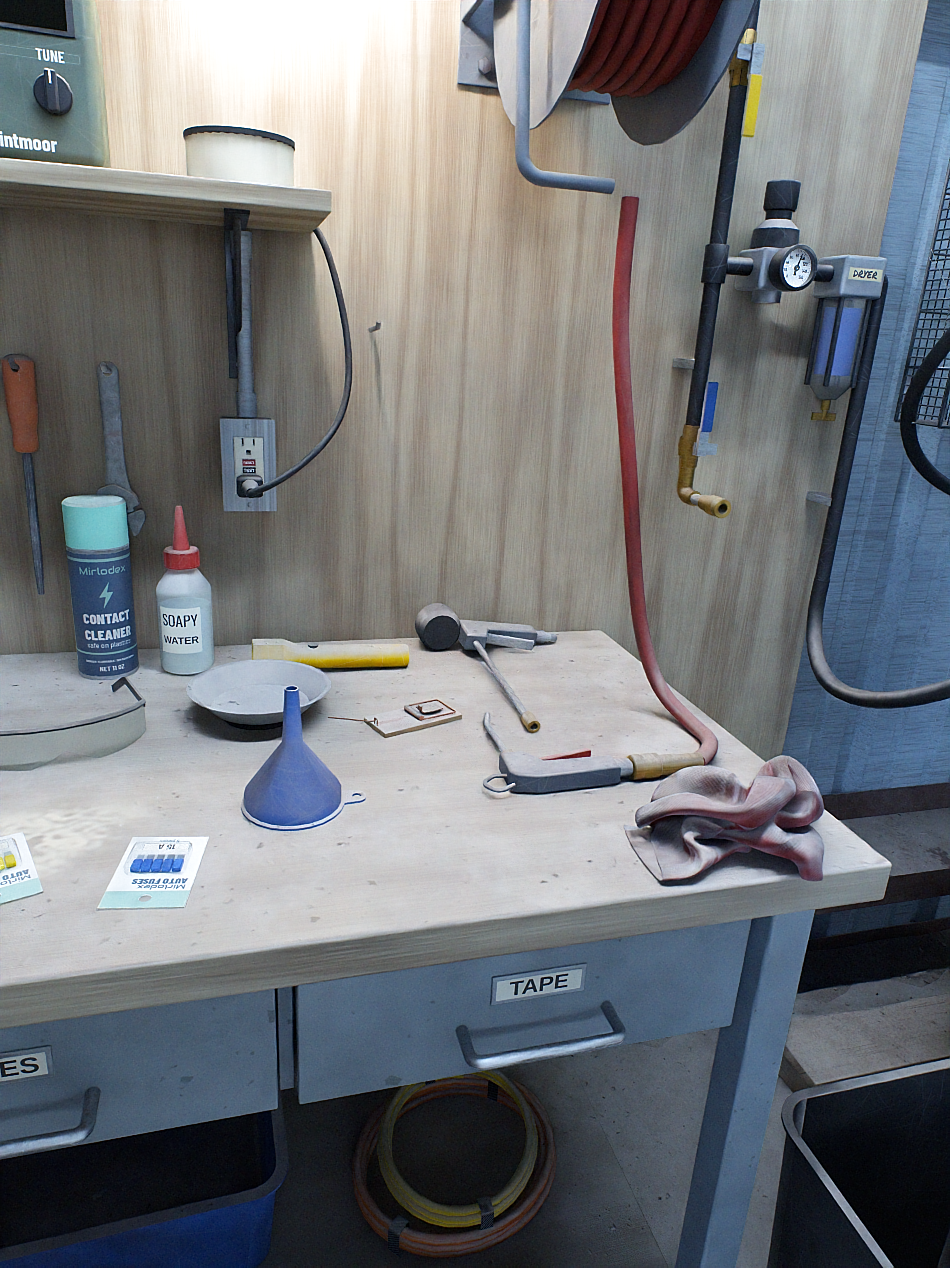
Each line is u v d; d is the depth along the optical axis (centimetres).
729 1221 87.5
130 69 88.2
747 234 111.3
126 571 96.2
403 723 89.6
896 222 140.2
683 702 100.4
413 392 106.7
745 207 110.0
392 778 79.5
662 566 124.4
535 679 104.9
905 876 163.6
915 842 174.6
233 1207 94.1
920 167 138.1
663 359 113.9
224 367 99.9
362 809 74.1
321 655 102.1
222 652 108.1
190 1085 64.4
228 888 62.7
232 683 94.1
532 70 80.9
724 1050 83.0
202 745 83.8
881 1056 152.7
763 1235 131.4
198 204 78.9
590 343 110.6
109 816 71.0
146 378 98.1
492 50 95.9
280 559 109.2
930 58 132.6
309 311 100.4
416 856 67.8
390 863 66.7
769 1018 78.7
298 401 103.4
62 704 91.1
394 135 96.6
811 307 117.1
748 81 96.4
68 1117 62.5
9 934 56.8
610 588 123.3
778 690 137.6
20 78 74.3
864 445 152.6
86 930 57.6
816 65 106.4
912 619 168.9
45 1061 60.2
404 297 102.7
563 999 71.6
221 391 100.7
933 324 151.9
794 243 104.7
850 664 168.5
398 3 92.5
